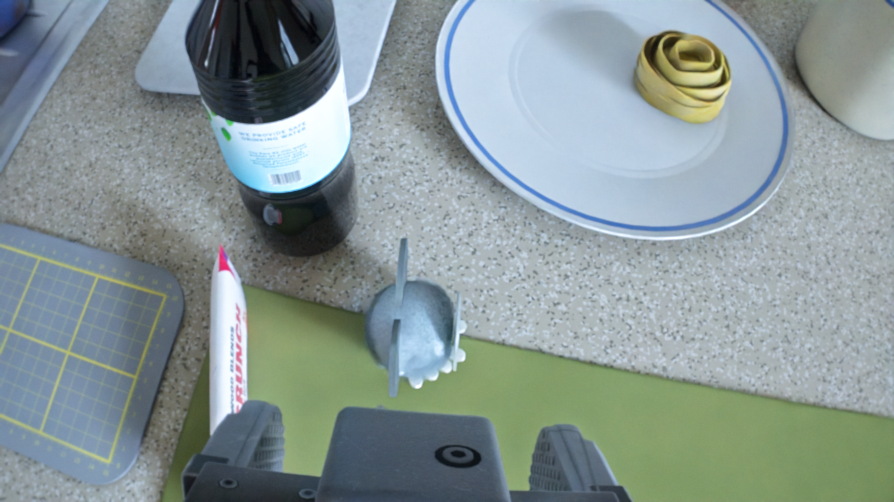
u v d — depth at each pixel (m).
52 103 0.426
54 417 0.324
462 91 0.422
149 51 0.426
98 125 0.418
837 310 0.384
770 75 0.447
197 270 0.374
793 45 0.489
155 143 0.413
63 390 0.331
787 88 0.439
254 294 0.367
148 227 0.385
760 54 0.455
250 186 0.310
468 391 0.350
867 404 0.356
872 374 0.365
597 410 0.348
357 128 0.424
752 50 0.458
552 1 0.474
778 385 0.360
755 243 0.402
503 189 0.409
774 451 0.340
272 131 0.270
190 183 0.400
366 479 0.106
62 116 0.421
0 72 0.444
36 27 0.467
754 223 0.408
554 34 0.461
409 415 0.132
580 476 0.169
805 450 0.341
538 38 0.458
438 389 0.349
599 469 0.173
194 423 0.332
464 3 0.455
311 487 0.140
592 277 0.385
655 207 0.393
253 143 0.276
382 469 0.110
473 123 0.410
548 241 0.394
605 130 0.425
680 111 0.420
